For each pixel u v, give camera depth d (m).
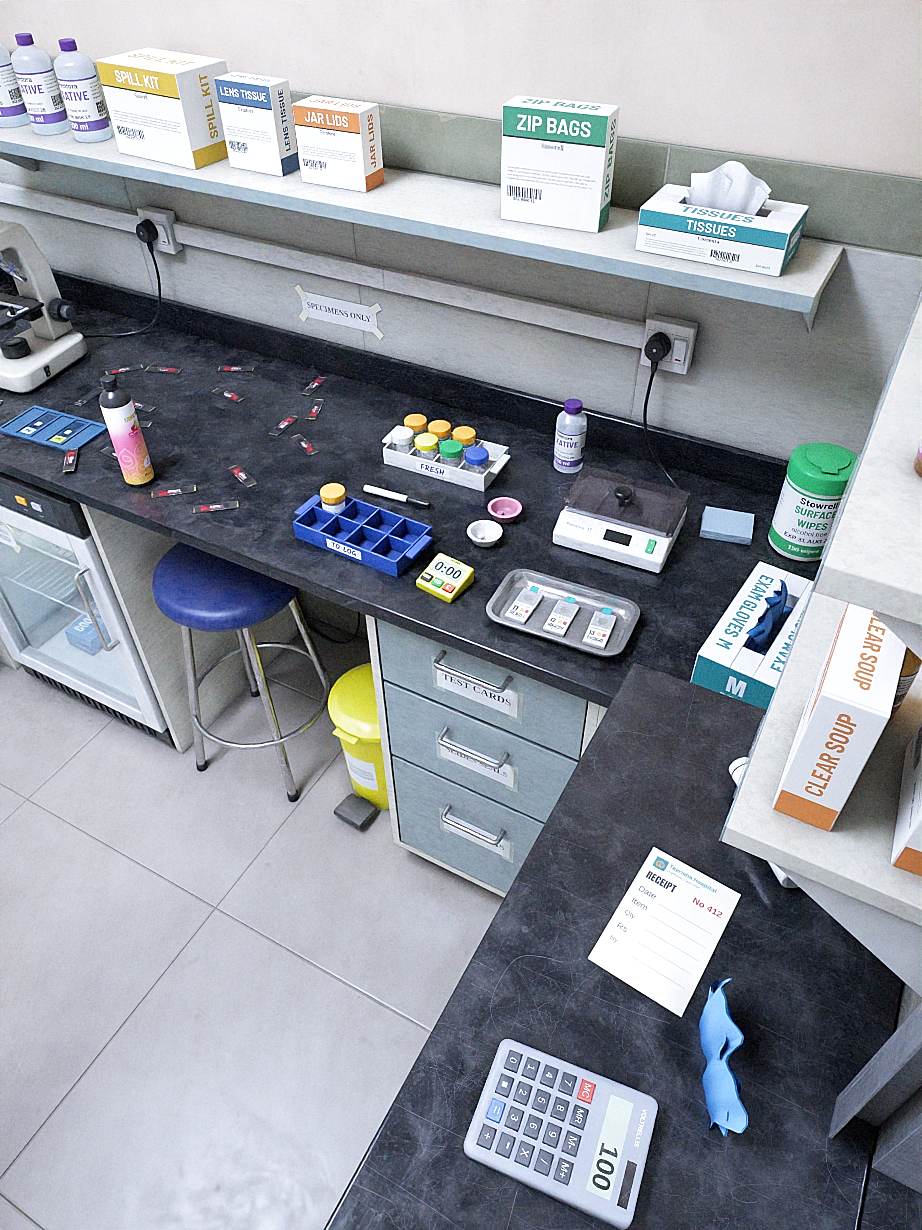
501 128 1.396
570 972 0.837
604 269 1.245
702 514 1.511
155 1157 1.552
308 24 1.451
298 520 1.458
